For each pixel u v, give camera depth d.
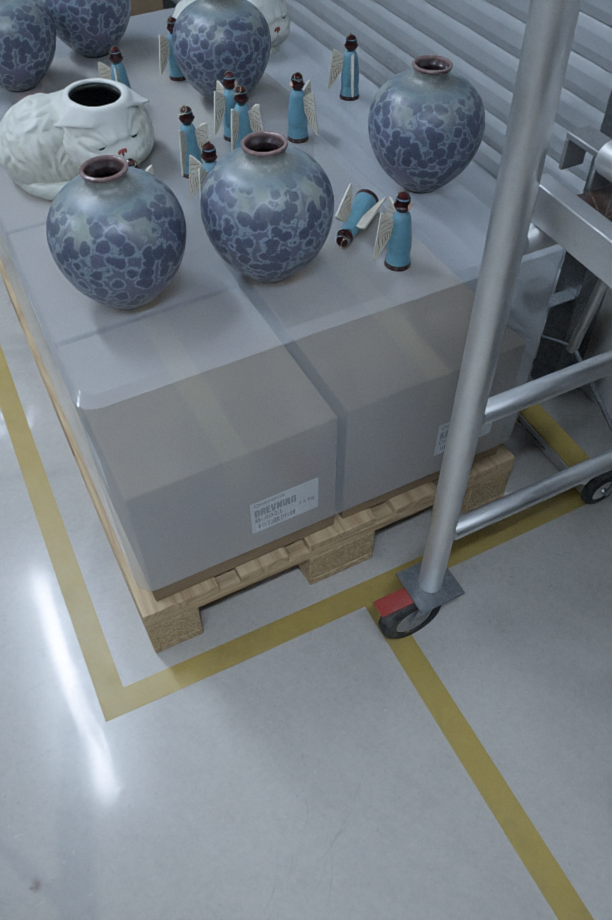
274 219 0.972
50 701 1.408
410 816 1.274
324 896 1.198
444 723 1.374
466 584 1.556
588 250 0.773
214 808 1.286
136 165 1.119
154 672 1.443
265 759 1.338
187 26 1.335
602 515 1.660
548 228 0.816
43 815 1.279
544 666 1.441
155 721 1.383
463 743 1.351
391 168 1.196
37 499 1.704
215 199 0.989
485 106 1.759
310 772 1.323
